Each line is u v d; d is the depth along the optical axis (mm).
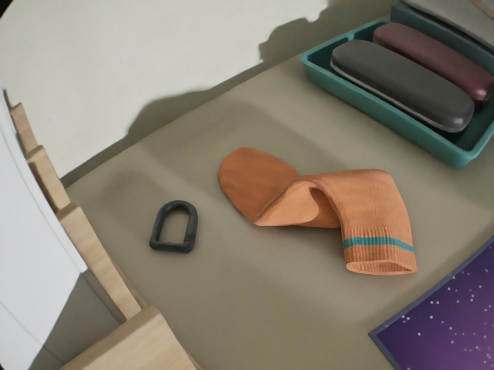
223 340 258
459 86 386
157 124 422
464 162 339
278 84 444
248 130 393
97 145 378
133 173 360
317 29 517
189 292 283
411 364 238
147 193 344
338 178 301
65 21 273
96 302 165
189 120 407
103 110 361
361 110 411
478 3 506
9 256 110
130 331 135
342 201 294
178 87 413
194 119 407
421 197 334
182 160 369
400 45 424
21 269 116
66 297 143
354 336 257
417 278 283
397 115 362
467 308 261
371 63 390
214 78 442
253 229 318
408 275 286
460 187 340
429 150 363
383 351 247
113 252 305
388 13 617
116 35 323
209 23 390
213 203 335
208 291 283
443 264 290
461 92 361
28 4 224
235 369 245
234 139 386
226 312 272
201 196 341
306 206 300
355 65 391
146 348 145
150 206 335
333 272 291
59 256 138
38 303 126
